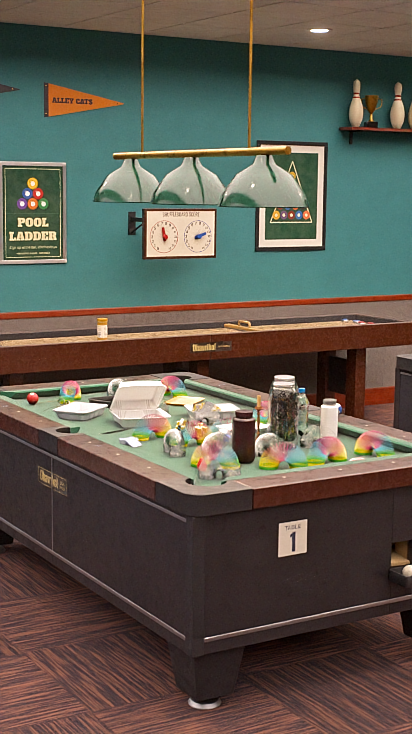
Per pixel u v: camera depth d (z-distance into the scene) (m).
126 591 4.471
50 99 8.375
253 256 9.418
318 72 9.503
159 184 5.120
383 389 10.269
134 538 4.385
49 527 5.060
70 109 8.464
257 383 9.598
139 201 5.472
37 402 5.892
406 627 4.809
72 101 8.463
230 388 6.110
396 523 4.466
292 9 7.402
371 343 9.142
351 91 9.692
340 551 4.345
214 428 5.081
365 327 9.092
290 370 9.748
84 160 8.573
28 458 5.210
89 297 8.736
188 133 8.977
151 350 8.166
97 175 8.641
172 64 8.832
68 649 4.760
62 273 8.602
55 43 8.345
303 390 5.155
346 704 4.284
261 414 5.360
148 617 4.331
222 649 4.133
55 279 8.580
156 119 8.824
